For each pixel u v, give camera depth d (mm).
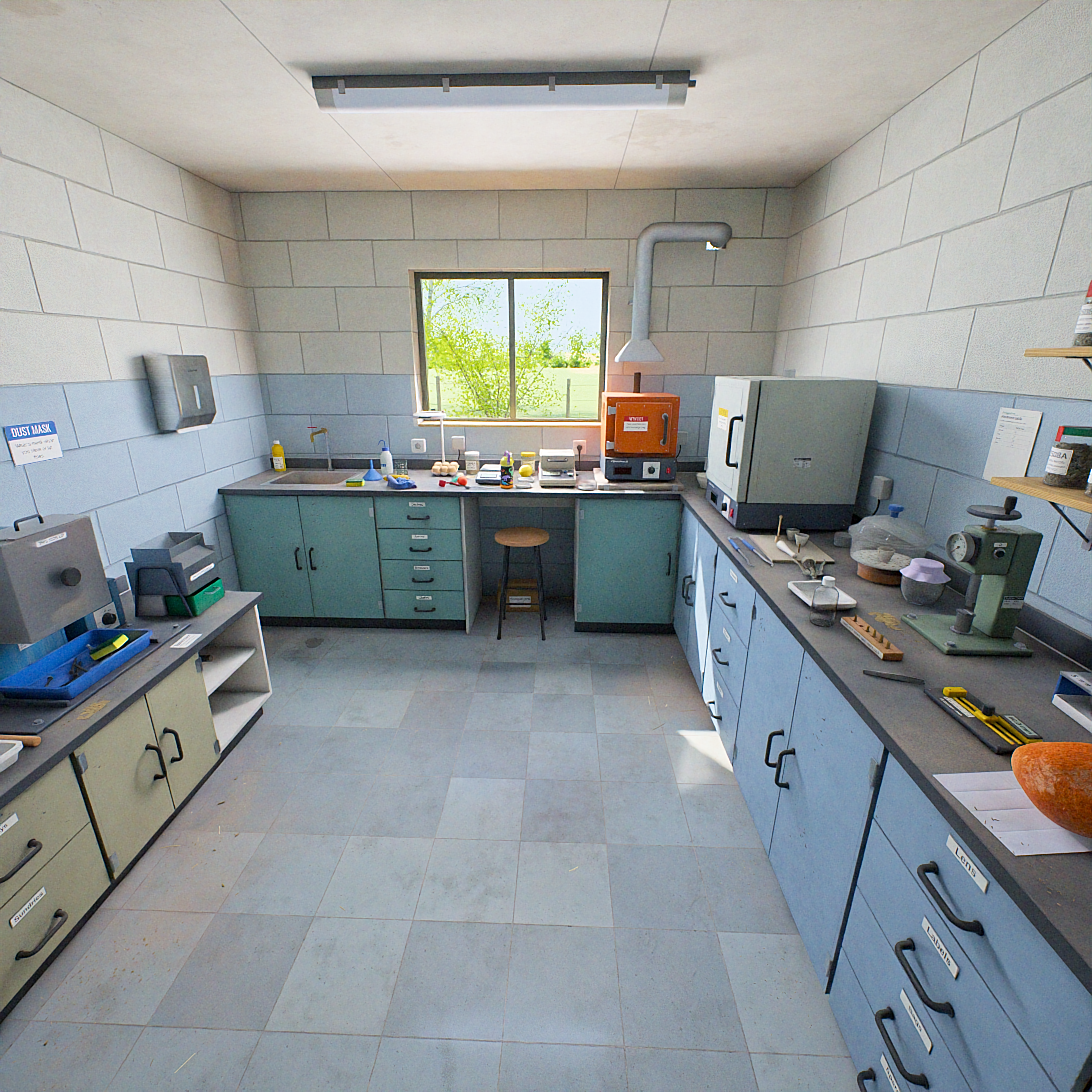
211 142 2454
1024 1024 790
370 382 3495
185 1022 1403
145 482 2568
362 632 3401
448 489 3103
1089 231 1343
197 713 2038
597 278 3389
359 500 3120
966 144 1760
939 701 1164
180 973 1514
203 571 2257
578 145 2479
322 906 1700
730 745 2155
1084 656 1320
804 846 1495
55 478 2111
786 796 1617
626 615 3286
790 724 1596
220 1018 1411
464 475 3476
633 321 3148
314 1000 1451
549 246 3214
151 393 2583
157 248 2624
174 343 2747
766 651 1788
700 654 2625
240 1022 1403
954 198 1810
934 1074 975
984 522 1662
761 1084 1285
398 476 3285
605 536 3134
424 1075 1300
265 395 3545
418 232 3215
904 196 2078
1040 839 846
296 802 2098
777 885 1772
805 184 2938
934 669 1311
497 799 2115
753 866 1838
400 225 3207
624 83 1845
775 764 1682
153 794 1821
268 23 1581
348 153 2582
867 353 2316
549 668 3010
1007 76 1599
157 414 2612
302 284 3327
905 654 1378
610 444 3086
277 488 3118
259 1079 1292
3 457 1914
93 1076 1297
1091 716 1135
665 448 3063
